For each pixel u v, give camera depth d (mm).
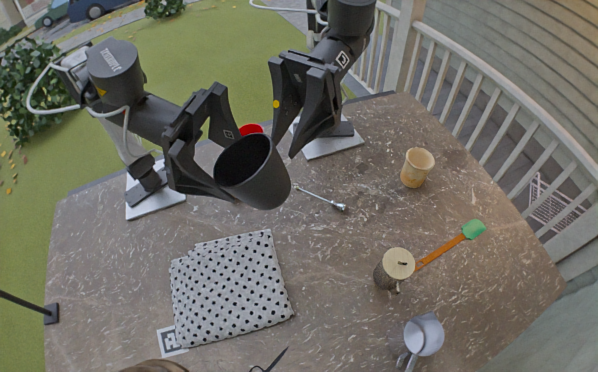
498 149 1964
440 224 655
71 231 711
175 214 728
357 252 631
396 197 714
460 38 2159
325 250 641
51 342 503
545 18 1229
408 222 667
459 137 2063
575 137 1366
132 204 731
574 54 1134
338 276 600
